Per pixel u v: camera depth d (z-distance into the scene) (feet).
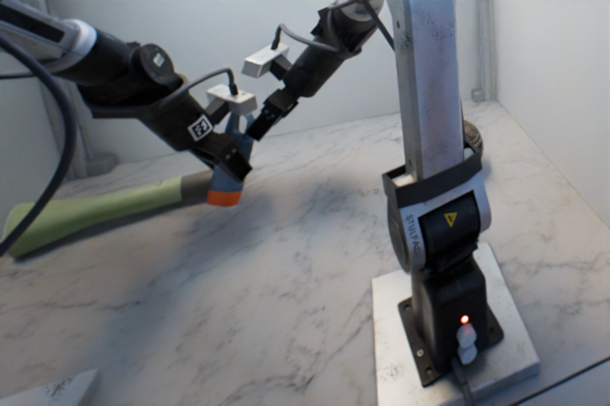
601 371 1.211
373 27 1.850
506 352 1.217
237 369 1.242
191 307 1.456
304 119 2.746
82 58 1.277
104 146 2.361
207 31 2.445
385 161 2.347
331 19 1.737
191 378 1.221
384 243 1.727
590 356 1.246
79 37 1.273
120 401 1.166
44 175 2.099
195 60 2.449
